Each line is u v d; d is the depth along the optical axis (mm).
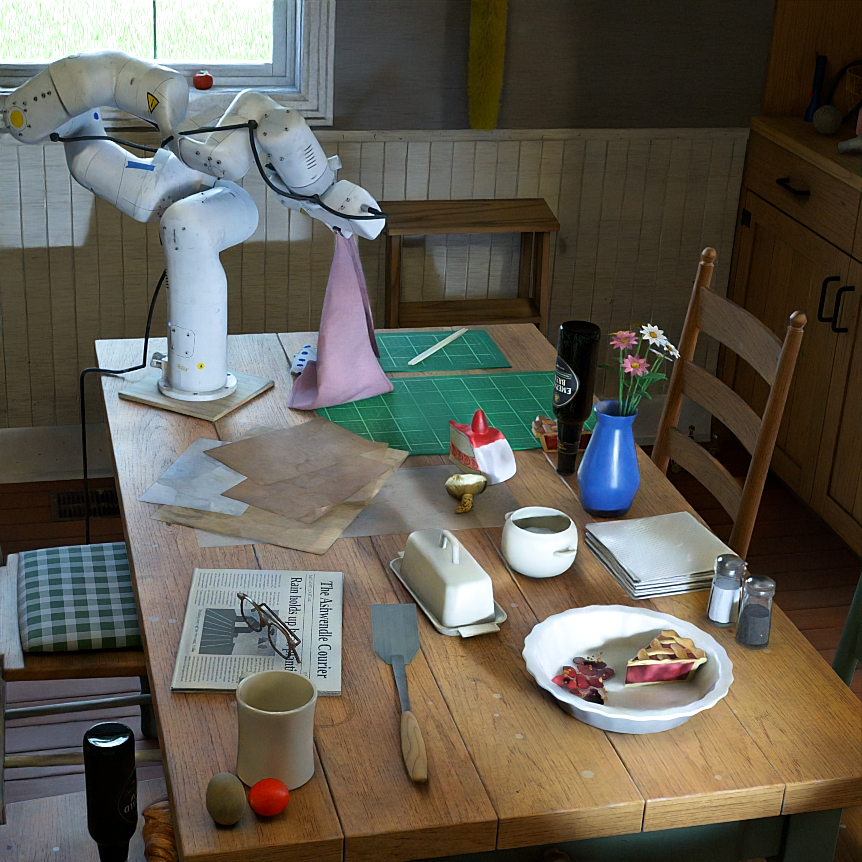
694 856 1798
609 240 4129
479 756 1737
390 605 1956
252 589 2026
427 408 2590
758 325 2656
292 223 3901
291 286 3966
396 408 2583
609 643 1944
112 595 2556
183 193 2544
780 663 1943
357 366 2578
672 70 3982
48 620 2475
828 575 3755
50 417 3950
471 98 3800
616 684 1872
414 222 3851
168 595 2014
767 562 3797
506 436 2506
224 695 1818
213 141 2350
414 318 3914
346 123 3833
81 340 3889
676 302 4251
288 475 2331
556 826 1665
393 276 3881
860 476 3660
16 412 3923
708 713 1836
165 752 1716
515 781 1700
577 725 1800
